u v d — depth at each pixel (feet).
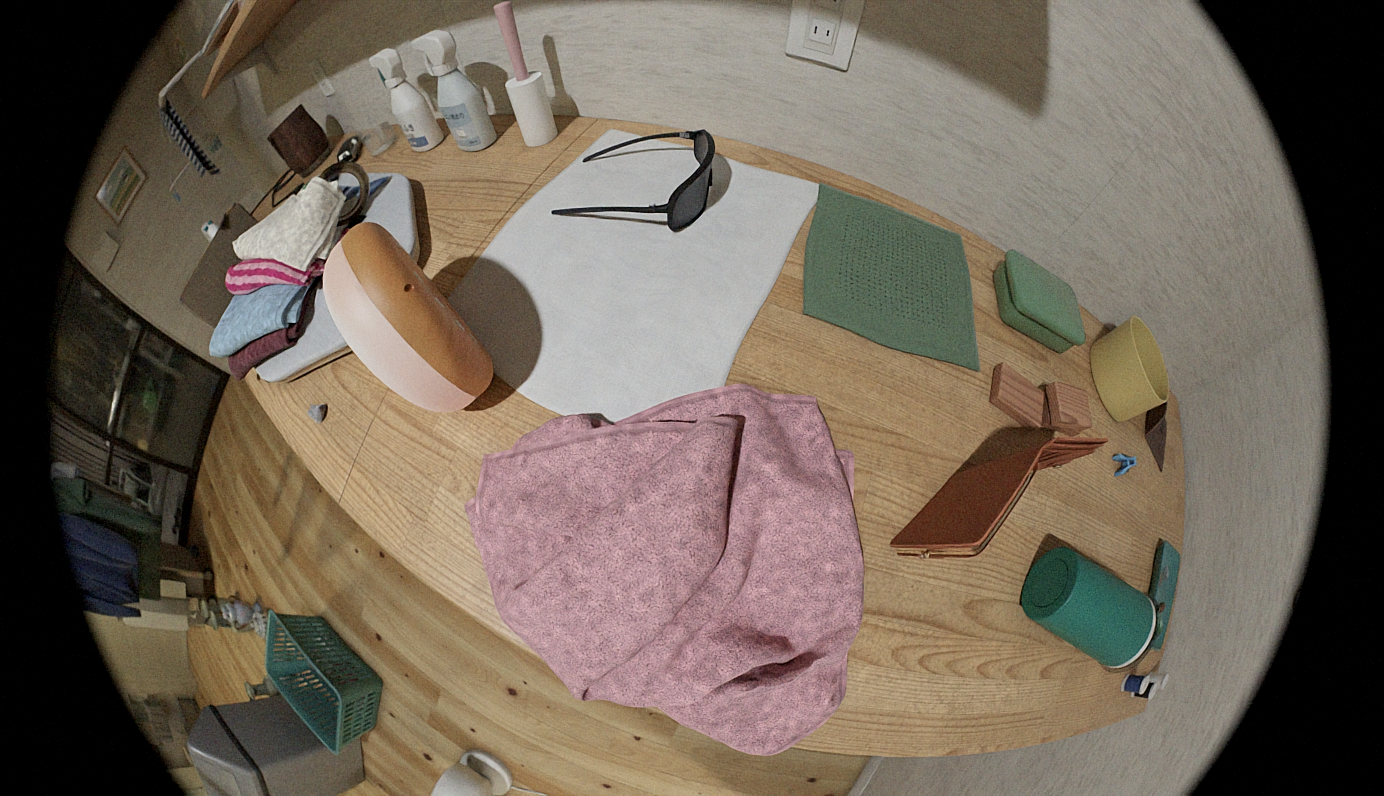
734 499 0.830
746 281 1.114
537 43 1.129
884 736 0.643
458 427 0.956
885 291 1.097
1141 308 0.882
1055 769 0.667
